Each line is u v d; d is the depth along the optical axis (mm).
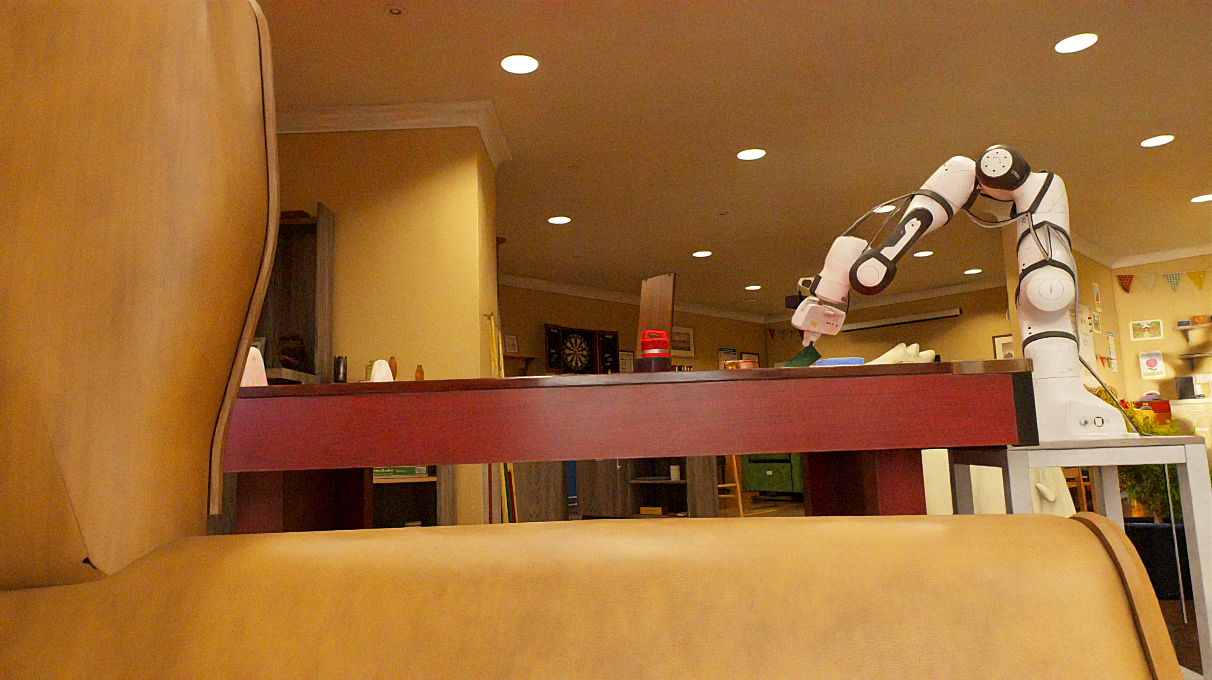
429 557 358
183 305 430
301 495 1915
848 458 2058
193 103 447
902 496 1612
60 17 457
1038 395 1785
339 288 4087
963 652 275
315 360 3830
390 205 4147
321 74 3771
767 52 3711
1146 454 1590
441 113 4179
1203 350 7981
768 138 4777
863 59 3813
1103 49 3793
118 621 380
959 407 1456
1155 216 6872
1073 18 3496
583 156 4968
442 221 4134
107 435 413
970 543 304
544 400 1462
